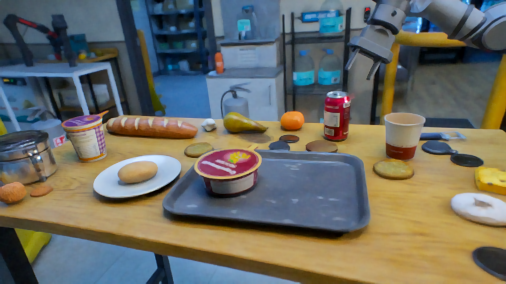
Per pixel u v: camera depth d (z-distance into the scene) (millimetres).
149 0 6711
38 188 736
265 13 2943
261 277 1672
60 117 3682
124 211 632
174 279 1709
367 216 524
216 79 2921
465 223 526
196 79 6448
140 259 1868
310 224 515
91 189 724
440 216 545
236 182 620
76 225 605
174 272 1754
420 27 5687
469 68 5359
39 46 3996
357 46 878
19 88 3505
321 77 2769
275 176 701
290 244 509
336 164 730
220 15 3102
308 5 2814
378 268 453
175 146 911
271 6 2901
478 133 831
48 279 1800
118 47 3631
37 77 3458
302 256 484
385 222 541
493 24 820
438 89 4455
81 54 3309
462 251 473
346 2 2710
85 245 2026
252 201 620
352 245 497
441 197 593
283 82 3025
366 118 3049
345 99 809
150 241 551
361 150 793
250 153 697
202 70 6787
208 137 954
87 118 862
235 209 600
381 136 861
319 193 628
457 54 5651
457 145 779
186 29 6625
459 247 480
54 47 3310
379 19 852
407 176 655
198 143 888
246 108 2544
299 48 2986
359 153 779
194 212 571
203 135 973
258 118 2943
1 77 3511
